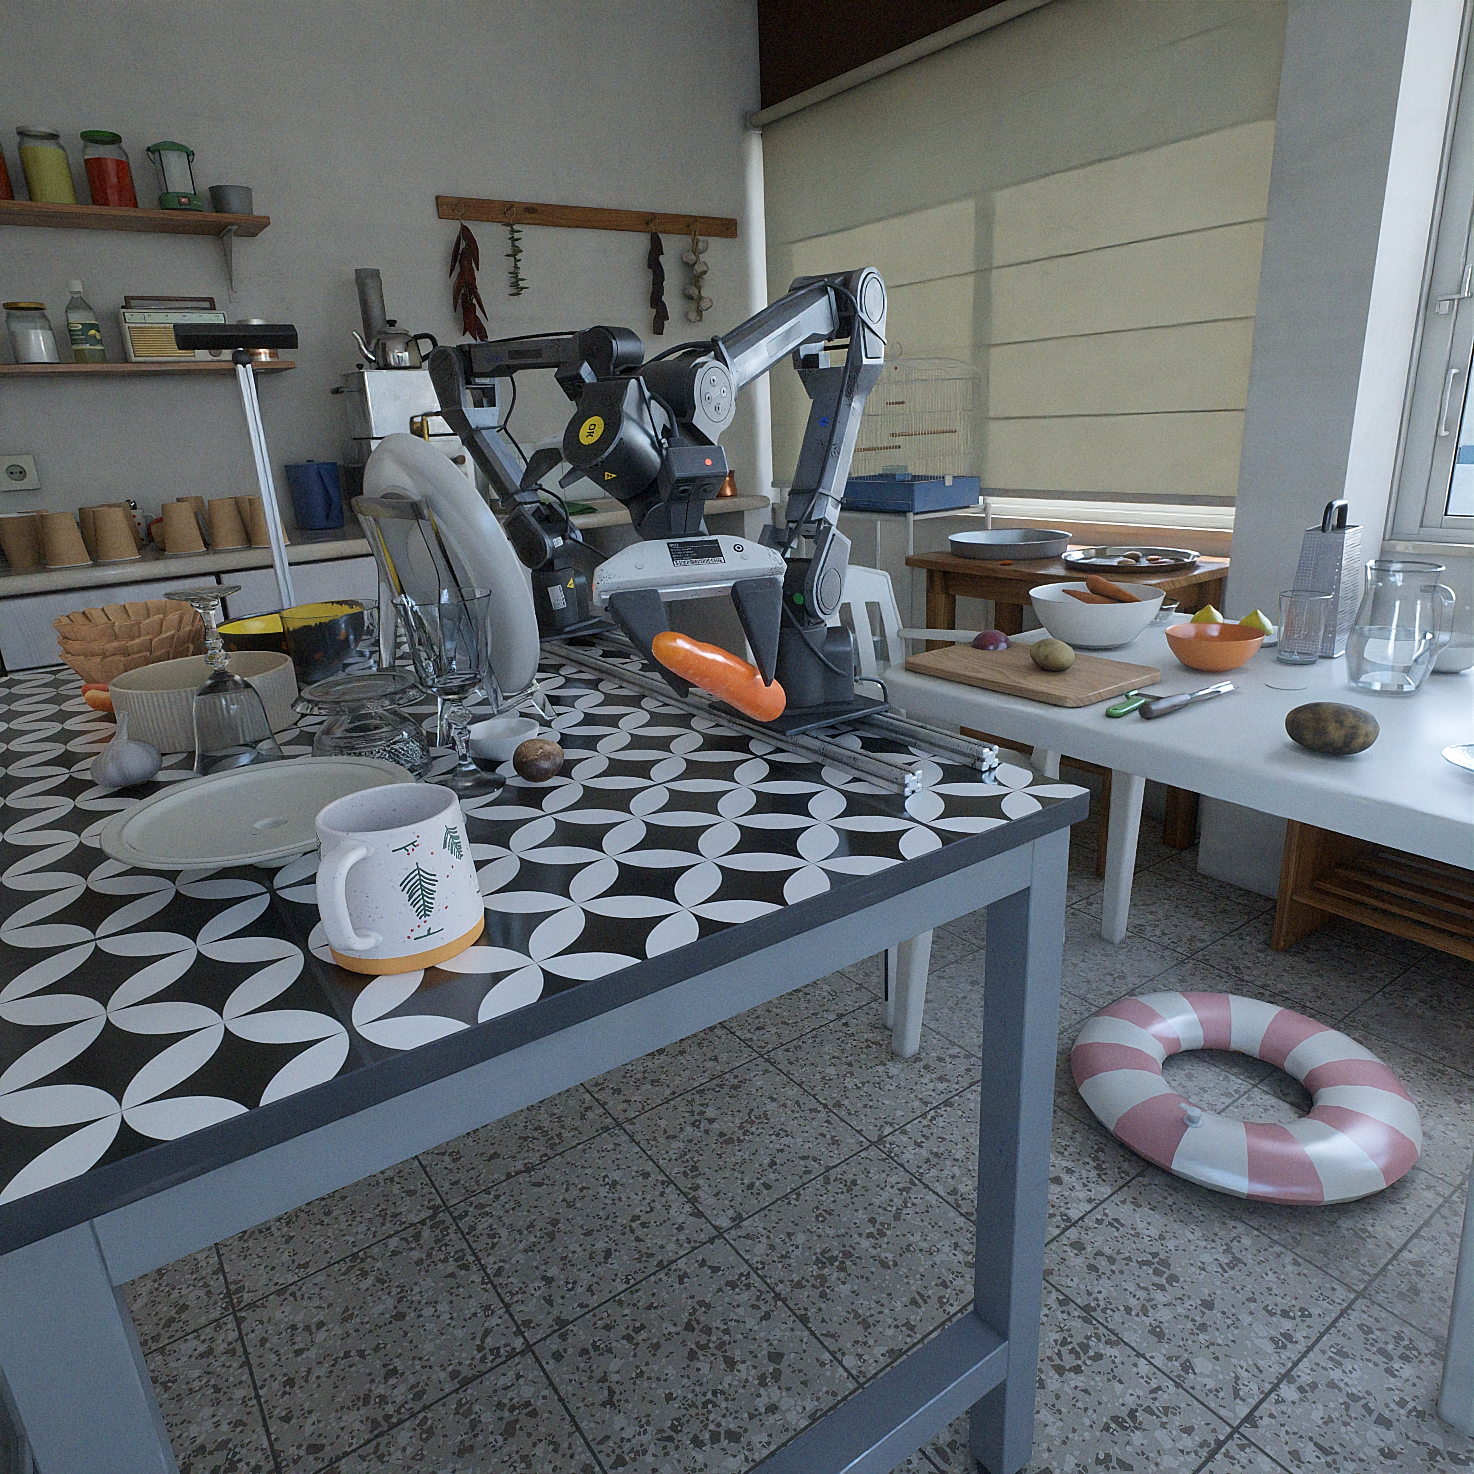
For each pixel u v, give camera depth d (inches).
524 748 36.72
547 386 126.73
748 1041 74.17
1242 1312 50.34
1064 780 118.22
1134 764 48.69
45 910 28.58
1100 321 100.10
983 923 89.23
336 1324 52.34
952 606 106.86
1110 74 93.91
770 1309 51.89
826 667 40.09
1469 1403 43.59
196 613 54.49
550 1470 44.47
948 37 105.47
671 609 144.36
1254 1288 51.65
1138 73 91.77
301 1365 50.13
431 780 37.58
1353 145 73.08
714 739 40.63
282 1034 22.04
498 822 33.24
